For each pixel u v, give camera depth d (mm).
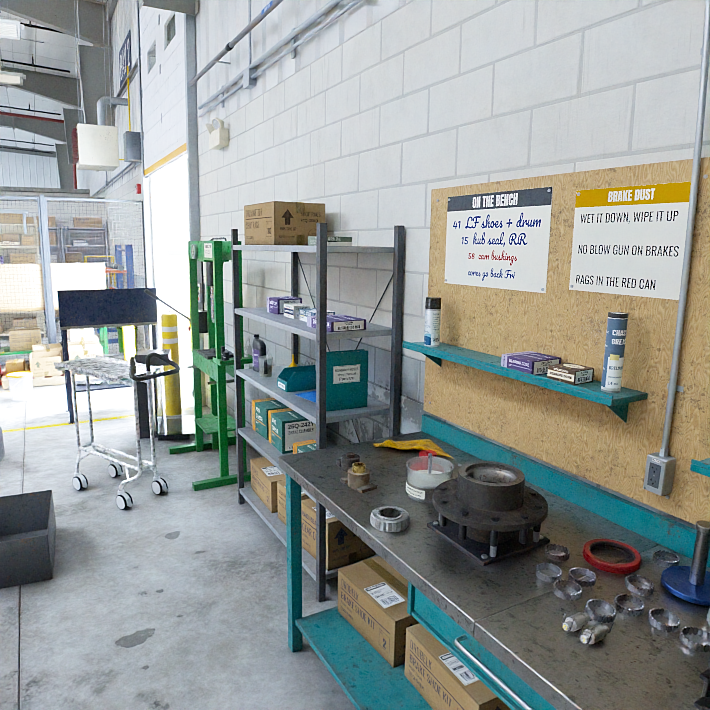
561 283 1901
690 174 1487
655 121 1581
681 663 1154
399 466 2238
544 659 1175
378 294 2964
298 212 3167
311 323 2830
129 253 9986
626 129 1665
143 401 5112
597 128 1751
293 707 2152
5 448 4847
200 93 5604
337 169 3241
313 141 3476
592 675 1127
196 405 4788
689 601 1351
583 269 1815
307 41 3439
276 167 4016
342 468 2191
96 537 3401
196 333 4684
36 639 2485
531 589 1427
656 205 1578
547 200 1919
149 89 7379
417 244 2631
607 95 1708
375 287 2986
